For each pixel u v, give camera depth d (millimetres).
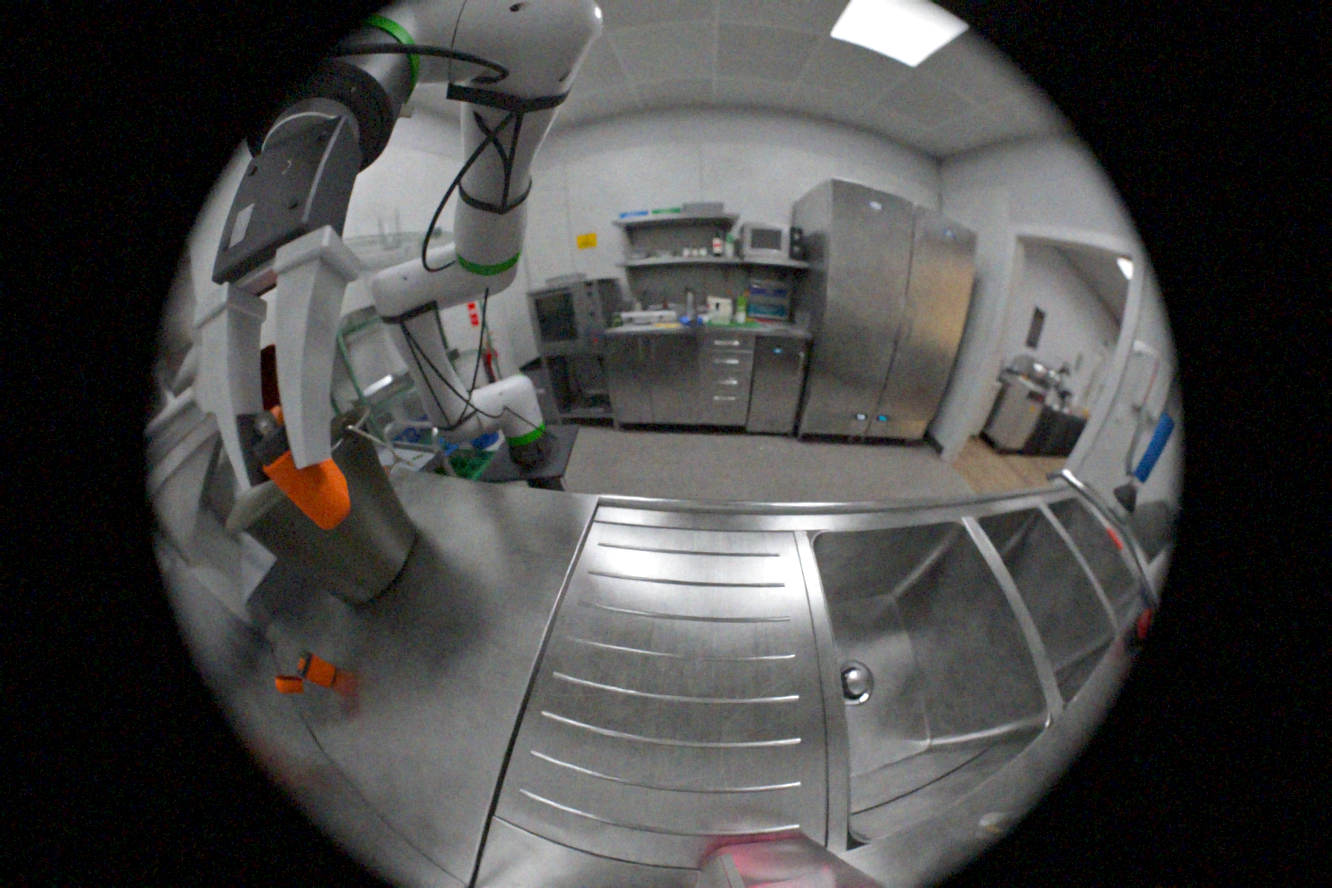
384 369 976
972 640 199
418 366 378
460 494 446
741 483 1740
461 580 294
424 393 456
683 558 341
